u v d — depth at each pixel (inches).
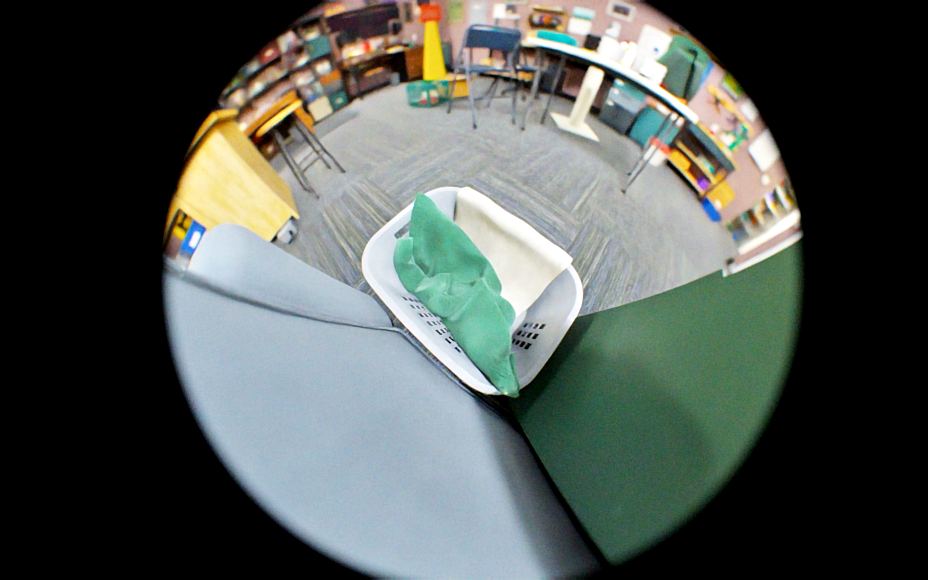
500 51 60.96
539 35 14.21
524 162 36.93
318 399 3.07
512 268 20.56
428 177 33.28
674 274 29.58
